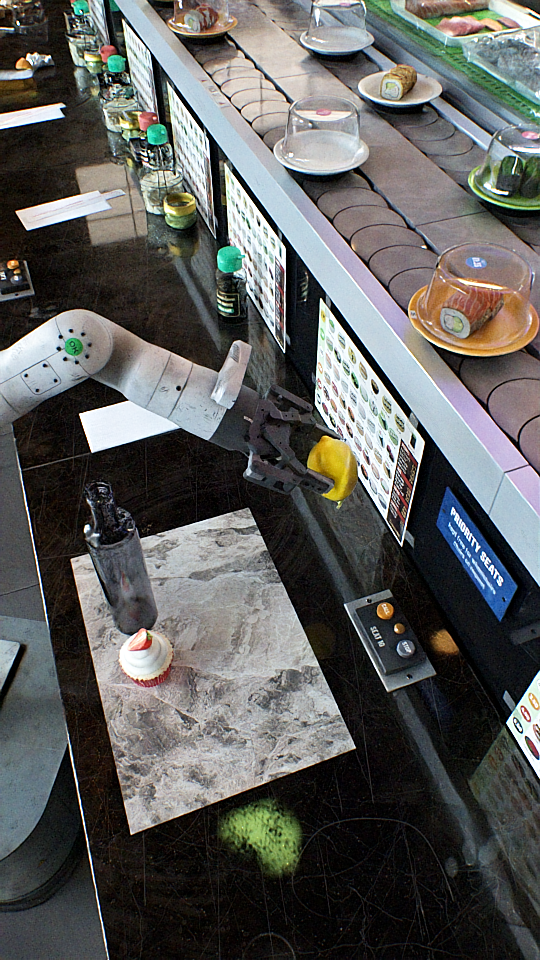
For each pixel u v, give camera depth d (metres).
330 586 0.990
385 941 0.713
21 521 1.985
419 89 1.279
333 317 1.036
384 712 0.870
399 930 0.720
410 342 0.824
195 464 1.144
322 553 1.027
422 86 1.286
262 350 1.334
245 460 1.149
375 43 1.478
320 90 1.318
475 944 0.711
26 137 1.952
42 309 1.425
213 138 1.423
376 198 1.056
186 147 1.620
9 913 1.358
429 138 1.190
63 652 0.926
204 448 1.167
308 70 1.385
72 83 2.206
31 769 1.243
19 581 1.854
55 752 1.262
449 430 0.772
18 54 2.377
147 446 1.171
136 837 0.779
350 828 0.783
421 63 1.348
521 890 0.742
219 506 1.086
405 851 0.768
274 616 0.958
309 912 0.731
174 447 1.169
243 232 1.364
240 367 0.742
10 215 1.673
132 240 1.595
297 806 0.799
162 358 0.752
